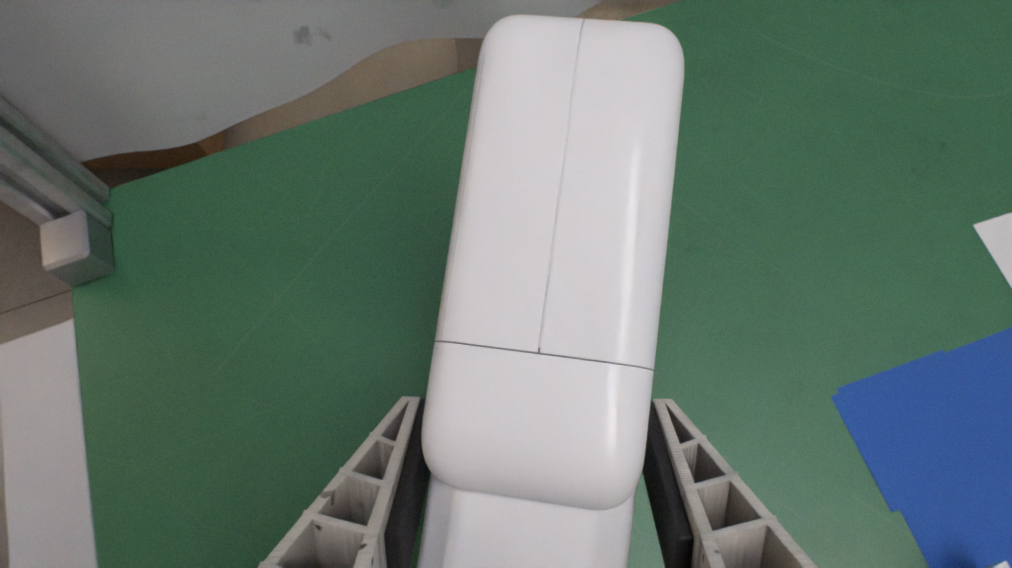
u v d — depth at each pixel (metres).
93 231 0.260
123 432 0.243
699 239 0.253
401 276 0.257
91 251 0.253
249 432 0.239
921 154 0.258
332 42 0.279
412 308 0.252
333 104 1.393
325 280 0.259
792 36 0.283
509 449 0.087
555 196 0.092
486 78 0.096
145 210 0.277
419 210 0.266
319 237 0.266
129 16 0.229
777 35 0.284
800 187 0.257
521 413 0.087
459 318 0.090
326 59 0.284
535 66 0.095
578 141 0.092
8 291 1.292
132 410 0.245
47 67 0.240
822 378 0.230
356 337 0.249
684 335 0.240
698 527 0.085
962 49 0.274
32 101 0.253
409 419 0.110
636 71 0.093
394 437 0.111
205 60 0.257
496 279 0.091
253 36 0.257
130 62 0.243
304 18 0.262
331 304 0.255
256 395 0.244
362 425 0.237
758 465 0.222
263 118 1.394
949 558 0.207
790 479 0.219
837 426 0.224
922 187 0.253
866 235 0.248
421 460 0.105
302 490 0.230
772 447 0.223
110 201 0.280
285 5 0.253
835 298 0.240
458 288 0.091
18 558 0.232
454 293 0.092
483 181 0.093
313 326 0.252
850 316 0.237
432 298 0.252
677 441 0.104
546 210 0.091
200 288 0.261
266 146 0.283
